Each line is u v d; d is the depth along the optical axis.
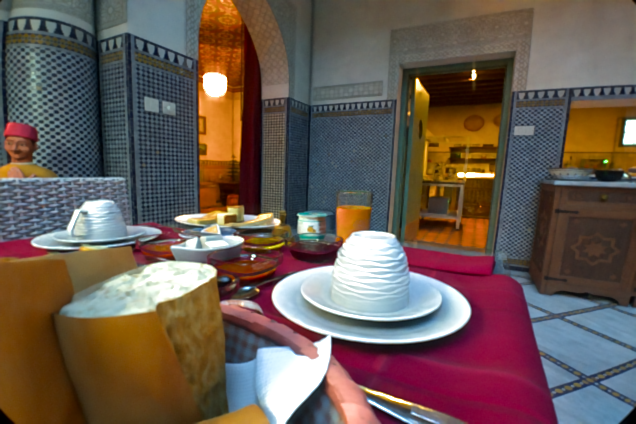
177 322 0.121
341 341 0.271
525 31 2.343
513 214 2.533
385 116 2.896
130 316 0.107
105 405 0.111
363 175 3.059
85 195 0.764
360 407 0.110
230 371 0.174
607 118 6.518
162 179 1.806
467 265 0.472
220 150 7.188
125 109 1.605
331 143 3.166
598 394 1.082
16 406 0.088
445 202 4.610
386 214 3.004
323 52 3.088
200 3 1.898
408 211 3.328
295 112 2.994
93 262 0.159
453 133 7.901
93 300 0.123
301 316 0.288
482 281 0.426
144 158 1.694
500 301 0.347
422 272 0.467
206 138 6.783
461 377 0.222
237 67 5.889
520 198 2.498
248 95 2.959
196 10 1.879
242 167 3.062
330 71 3.080
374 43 2.859
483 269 0.451
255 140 3.100
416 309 0.300
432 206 4.696
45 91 1.439
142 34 1.607
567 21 2.223
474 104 7.374
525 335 0.281
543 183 2.355
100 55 1.648
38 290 0.106
